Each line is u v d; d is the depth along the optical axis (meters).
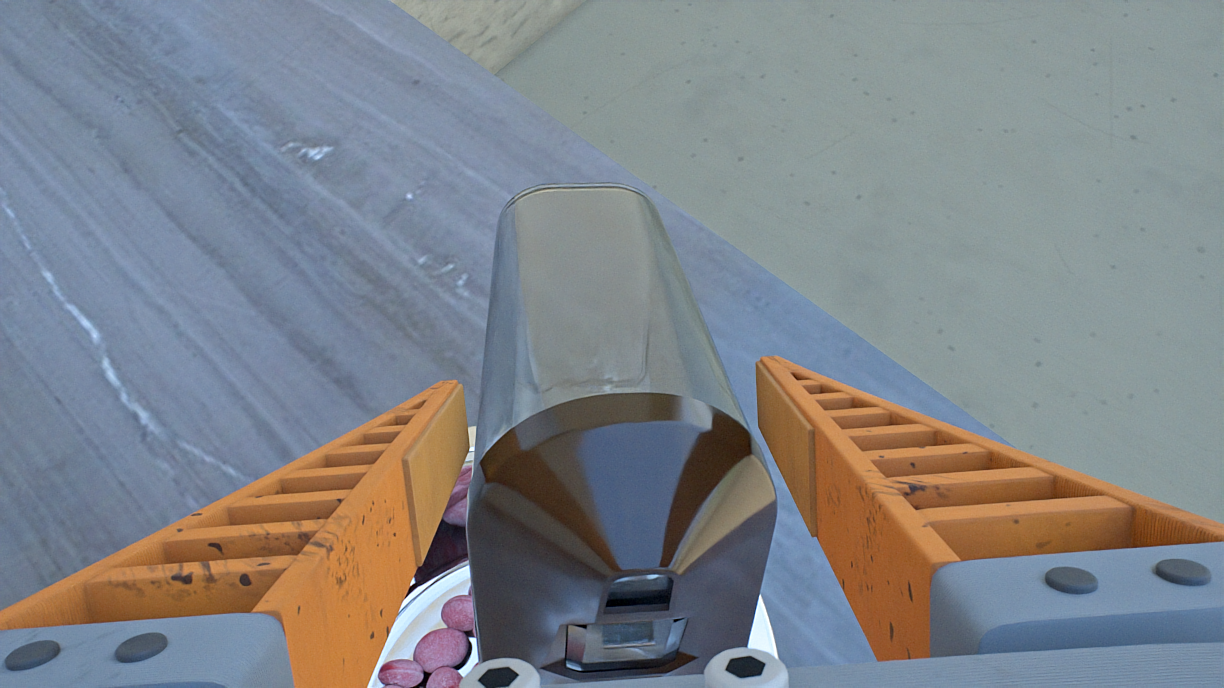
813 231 1.514
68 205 0.547
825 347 0.475
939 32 1.718
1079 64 1.663
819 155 1.591
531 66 1.728
